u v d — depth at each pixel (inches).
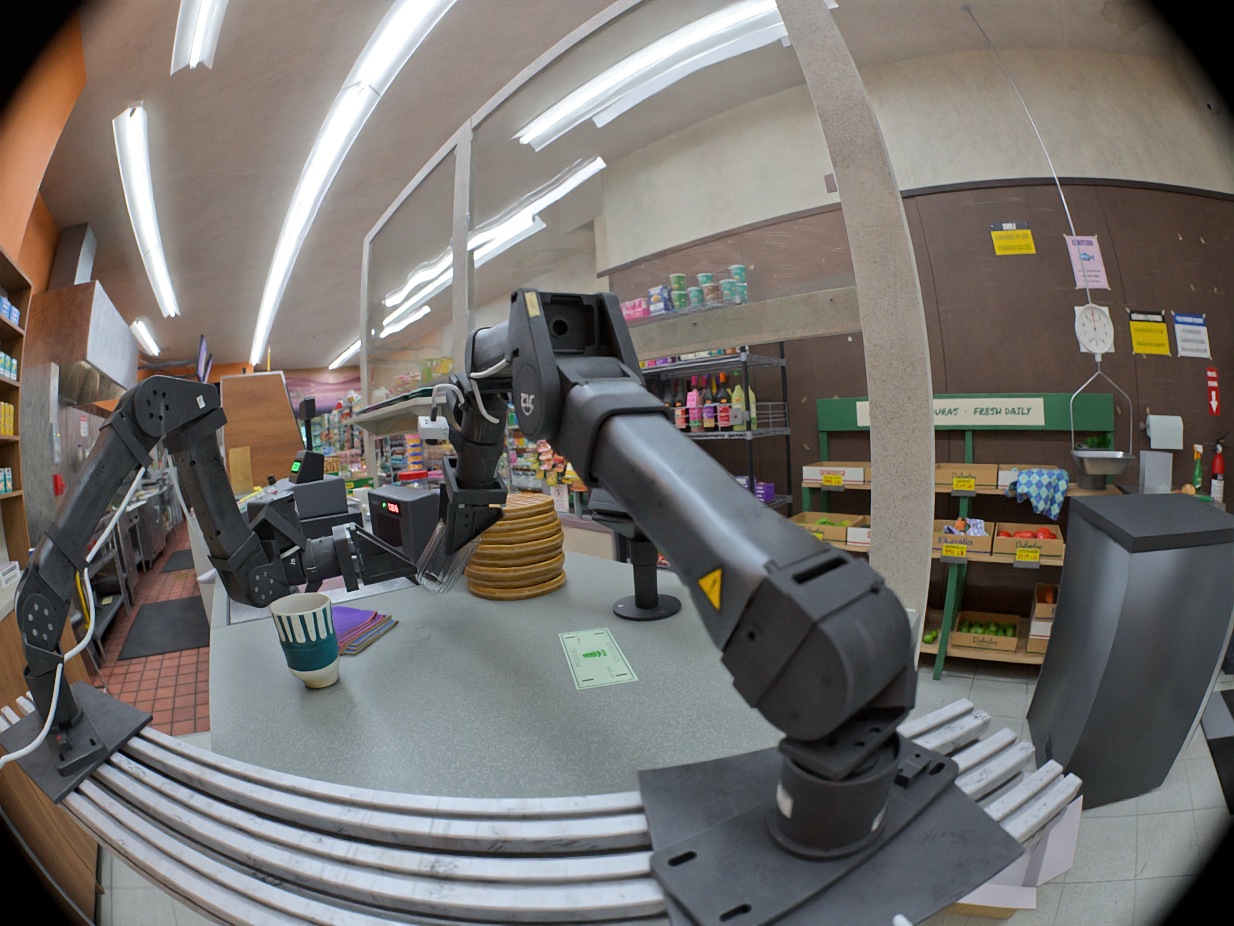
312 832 8.41
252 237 137.37
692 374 122.17
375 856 7.41
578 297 15.66
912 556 22.72
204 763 8.80
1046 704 41.25
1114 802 20.85
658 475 10.57
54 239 50.26
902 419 22.55
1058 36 30.85
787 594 7.41
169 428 13.28
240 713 14.29
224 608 26.30
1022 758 7.65
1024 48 43.10
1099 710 25.74
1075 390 62.48
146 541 150.23
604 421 12.23
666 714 16.74
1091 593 34.46
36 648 4.92
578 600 30.08
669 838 8.46
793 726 7.41
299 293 219.13
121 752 7.56
